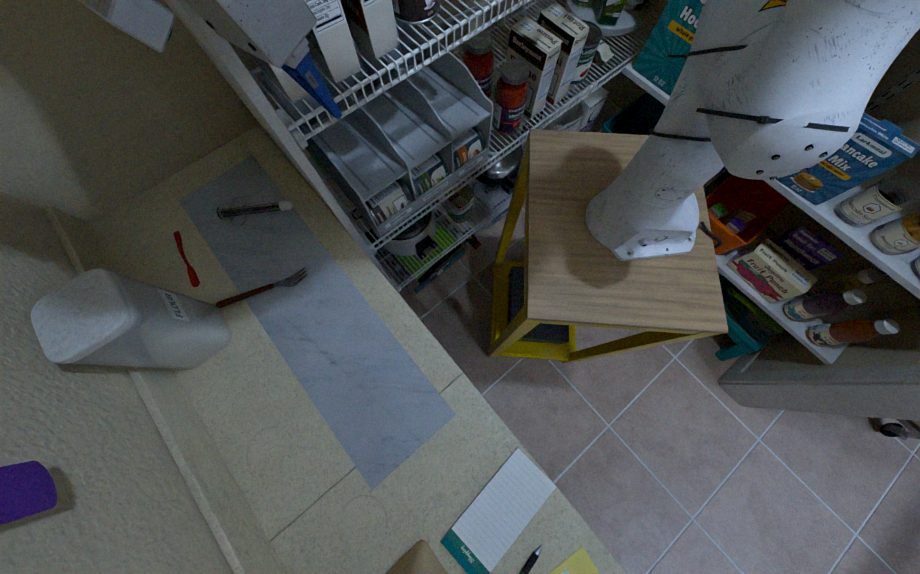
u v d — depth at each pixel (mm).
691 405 1453
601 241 646
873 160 707
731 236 1077
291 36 236
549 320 611
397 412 590
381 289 663
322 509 548
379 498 553
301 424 588
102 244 695
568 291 621
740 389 1381
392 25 443
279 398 601
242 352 627
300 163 487
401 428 582
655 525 1317
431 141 723
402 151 718
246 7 209
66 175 625
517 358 1517
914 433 1285
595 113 1240
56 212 641
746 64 307
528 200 684
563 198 681
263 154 763
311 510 548
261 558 500
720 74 338
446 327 1561
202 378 612
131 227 707
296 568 524
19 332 443
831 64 262
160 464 484
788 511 1330
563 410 1448
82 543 349
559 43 755
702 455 1393
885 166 700
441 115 750
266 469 566
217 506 497
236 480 562
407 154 713
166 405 546
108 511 388
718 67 341
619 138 726
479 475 563
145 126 649
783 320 1121
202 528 471
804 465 1380
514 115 842
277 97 684
